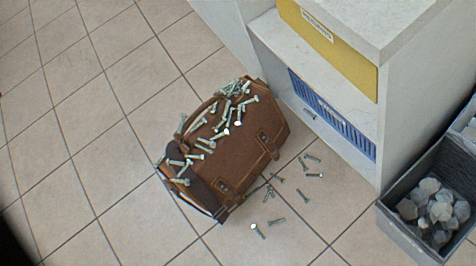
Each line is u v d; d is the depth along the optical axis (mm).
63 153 1070
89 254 836
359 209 1064
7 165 977
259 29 923
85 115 1201
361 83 778
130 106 1258
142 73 1372
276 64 1127
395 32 426
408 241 824
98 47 1446
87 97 1260
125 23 1558
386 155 750
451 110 1083
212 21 1273
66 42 1449
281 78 1187
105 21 1559
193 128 905
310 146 1212
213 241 950
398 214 996
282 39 903
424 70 622
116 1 1658
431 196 1095
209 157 858
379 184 890
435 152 942
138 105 1265
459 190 1030
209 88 1349
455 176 997
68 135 1127
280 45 890
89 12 1595
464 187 992
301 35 900
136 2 1660
